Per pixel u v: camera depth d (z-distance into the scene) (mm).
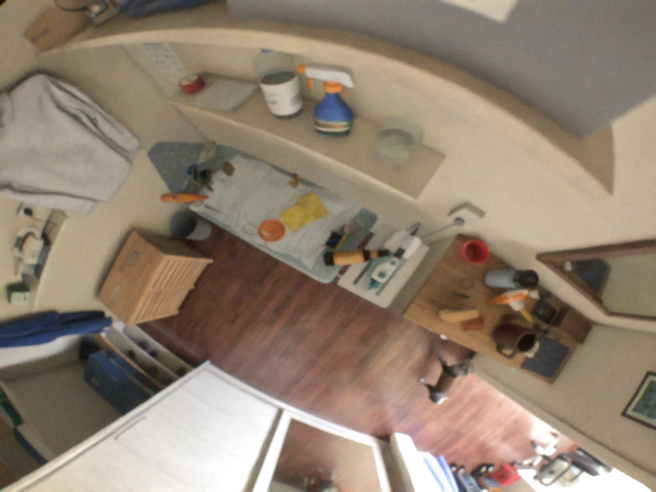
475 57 96
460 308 881
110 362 1122
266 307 1800
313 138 540
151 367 1443
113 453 478
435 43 99
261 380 1733
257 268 1832
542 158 124
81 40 140
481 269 936
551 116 105
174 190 995
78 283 1067
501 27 64
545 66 74
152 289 1289
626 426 320
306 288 1817
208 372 1627
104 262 1226
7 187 352
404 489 960
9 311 575
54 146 473
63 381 934
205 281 1819
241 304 1801
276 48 134
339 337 1777
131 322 1214
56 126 427
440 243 1118
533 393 938
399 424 1684
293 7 99
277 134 542
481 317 907
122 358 1250
